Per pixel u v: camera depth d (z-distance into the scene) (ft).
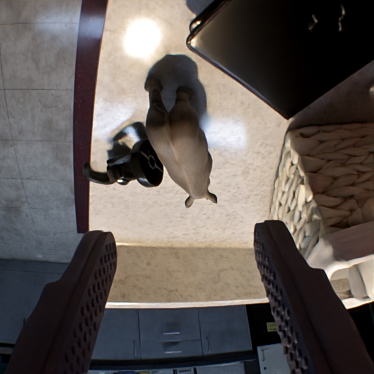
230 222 1.425
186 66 0.699
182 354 7.625
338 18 0.490
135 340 7.474
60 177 5.088
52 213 6.031
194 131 0.679
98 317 0.304
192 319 8.204
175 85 0.748
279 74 0.624
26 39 2.771
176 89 0.759
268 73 0.621
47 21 2.649
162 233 1.445
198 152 0.740
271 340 9.112
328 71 0.616
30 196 5.420
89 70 3.377
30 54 2.966
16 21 2.523
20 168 4.698
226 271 1.656
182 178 0.800
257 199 1.277
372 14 0.468
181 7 0.555
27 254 7.584
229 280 1.660
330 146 0.864
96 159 0.954
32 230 6.525
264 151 1.015
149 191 1.144
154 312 8.008
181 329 7.974
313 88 0.662
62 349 0.208
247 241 1.632
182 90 0.740
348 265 0.659
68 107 3.823
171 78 0.726
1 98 3.404
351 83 0.765
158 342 7.619
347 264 0.658
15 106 3.588
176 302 1.568
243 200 1.272
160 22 0.583
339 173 0.809
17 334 6.819
